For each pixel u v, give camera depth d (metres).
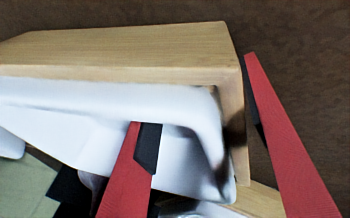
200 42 0.076
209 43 0.074
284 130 0.056
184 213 0.201
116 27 0.106
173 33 0.087
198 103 0.065
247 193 0.206
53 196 0.351
